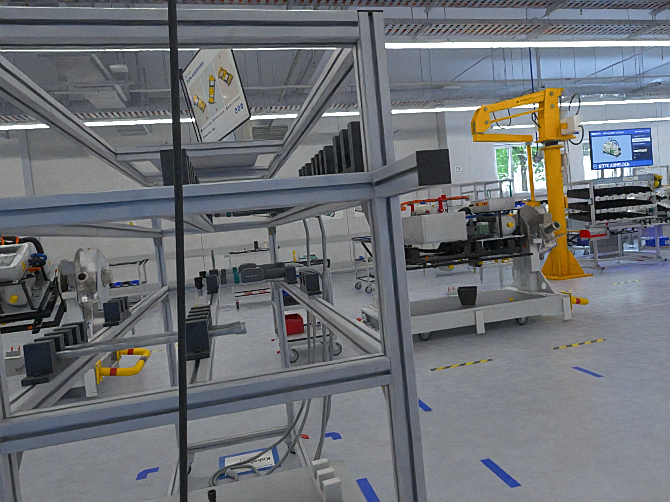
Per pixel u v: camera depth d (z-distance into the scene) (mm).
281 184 656
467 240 4532
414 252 4468
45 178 10206
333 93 945
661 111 13307
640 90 9138
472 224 4862
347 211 11778
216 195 647
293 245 11461
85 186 10390
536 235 4795
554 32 5652
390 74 10524
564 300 4648
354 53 708
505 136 7474
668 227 7853
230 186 640
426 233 4366
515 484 1976
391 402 712
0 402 594
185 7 6637
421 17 7722
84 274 3754
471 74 11125
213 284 1793
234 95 1488
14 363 4004
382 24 685
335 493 1096
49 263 4102
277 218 1936
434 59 9820
